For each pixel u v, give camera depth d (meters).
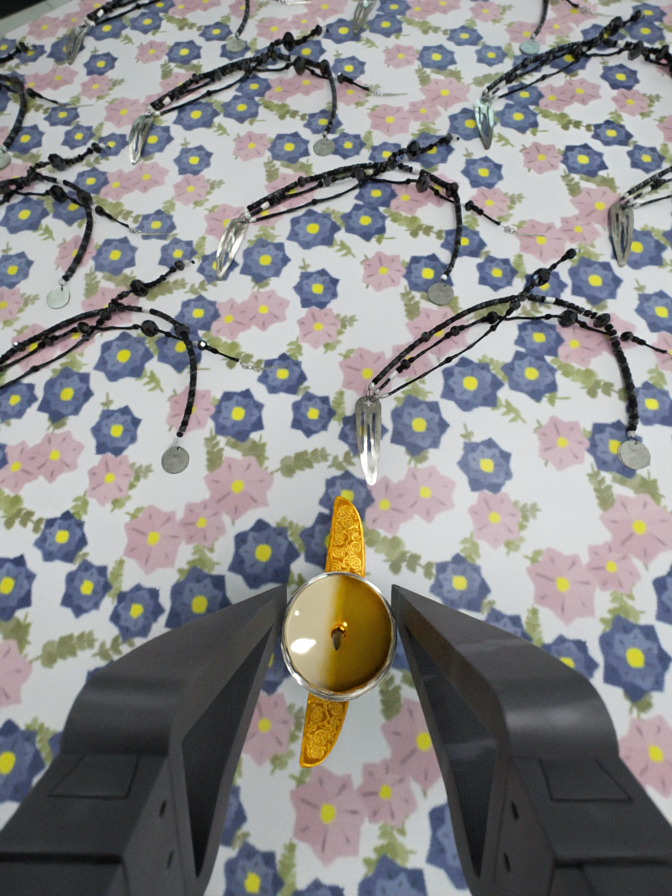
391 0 0.255
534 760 0.054
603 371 0.171
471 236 0.195
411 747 0.133
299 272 0.193
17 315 0.192
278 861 0.125
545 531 0.152
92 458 0.169
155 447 0.169
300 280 0.192
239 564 0.153
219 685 0.073
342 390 0.173
